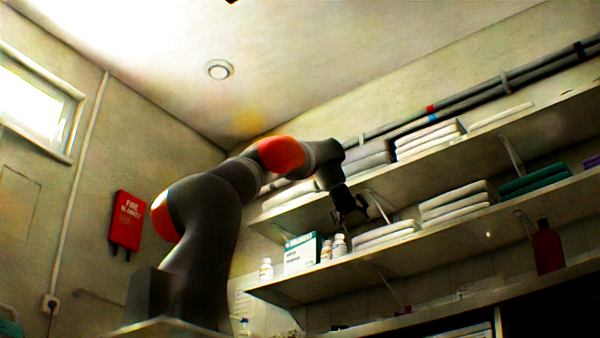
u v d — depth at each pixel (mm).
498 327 1364
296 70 3019
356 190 2410
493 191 2101
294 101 3237
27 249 2244
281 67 3000
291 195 2674
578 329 1651
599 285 1308
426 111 2651
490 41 2632
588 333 1708
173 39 2815
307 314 2607
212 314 1148
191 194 1293
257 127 3445
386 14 2663
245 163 1537
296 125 3315
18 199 2287
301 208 2544
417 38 2792
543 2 2505
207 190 1294
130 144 2981
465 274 2172
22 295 2141
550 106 1904
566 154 2103
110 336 1101
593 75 2156
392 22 2707
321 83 3104
